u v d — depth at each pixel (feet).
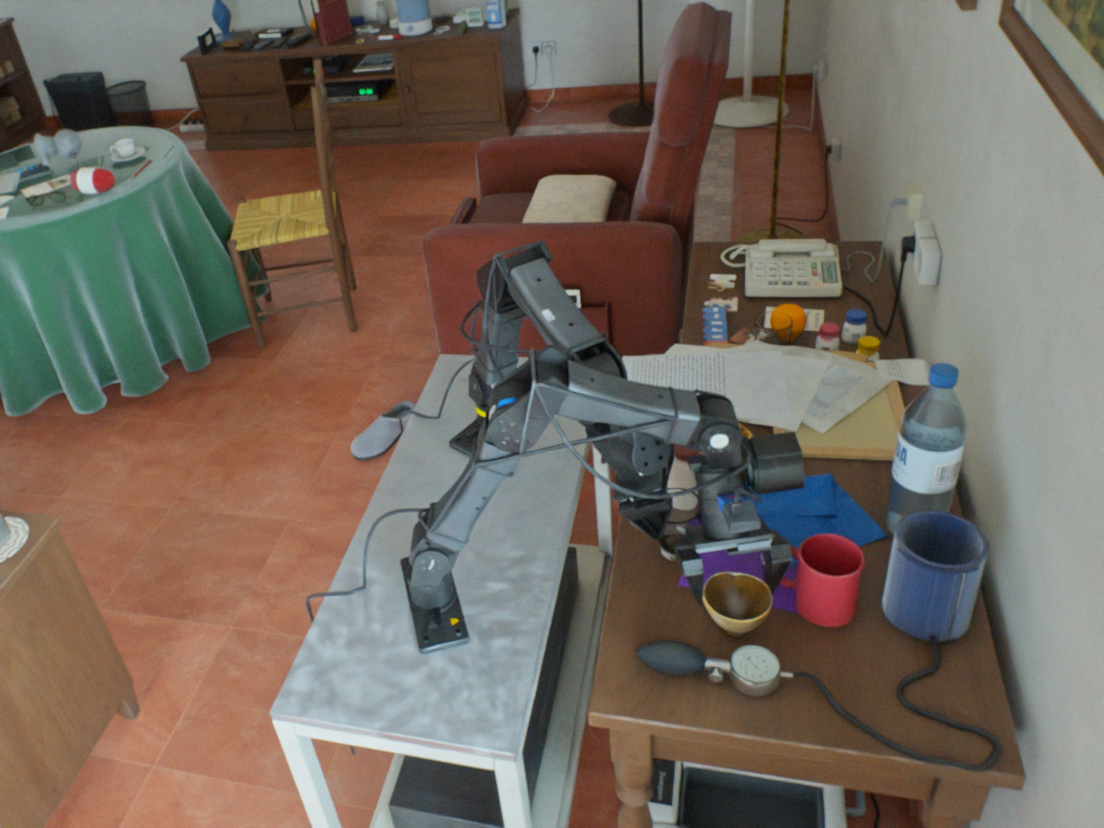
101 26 19.293
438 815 5.150
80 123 19.809
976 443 4.772
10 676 5.937
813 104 14.290
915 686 3.909
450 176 15.289
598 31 16.607
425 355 10.973
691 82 7.905
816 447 5.158
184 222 10.837
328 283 12.833
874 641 4.118
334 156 16.841
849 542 4.191
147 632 8.020
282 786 6.617
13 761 5.989
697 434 3.852
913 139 6.827
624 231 8.547
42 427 10.917
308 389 10.749
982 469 4.641
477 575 4.772
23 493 9.916
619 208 10.097
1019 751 3.617
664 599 4.486
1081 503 3.339
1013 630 4.047
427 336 11.315
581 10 16.487
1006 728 3.698
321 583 8.192
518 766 3.995
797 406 5.446
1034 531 3.829
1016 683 3.976
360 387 10.624
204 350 11.050
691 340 6.822
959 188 5.361
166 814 6.571
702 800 5.812
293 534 8.767
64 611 6.403
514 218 10.169
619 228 8.578
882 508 4.756
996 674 3.898
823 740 3.773
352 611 4.697
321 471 9.479
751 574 4.525
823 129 13.995
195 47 17.604
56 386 11.028
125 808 6.657
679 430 3.838
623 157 10.377
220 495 9.402
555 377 3.738
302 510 9.029
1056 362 3.655
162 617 8.139
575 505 5.235
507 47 15.993
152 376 10.751
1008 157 4.417
